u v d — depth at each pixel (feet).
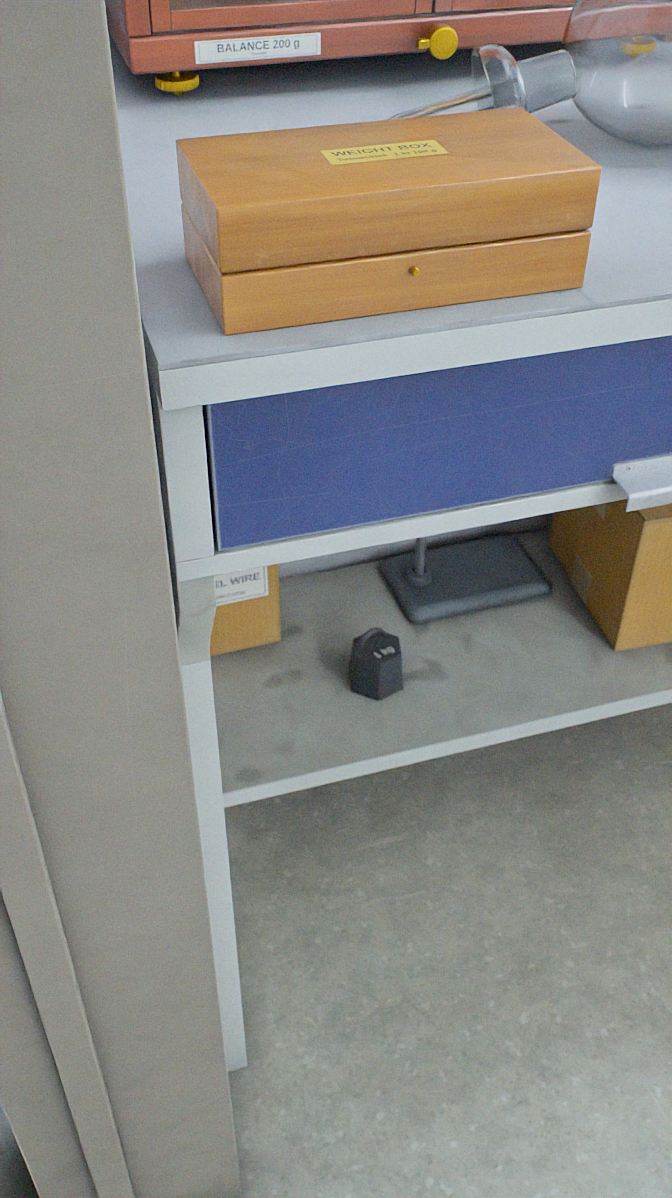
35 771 1.915
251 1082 3.528
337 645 4.487
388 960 3.859
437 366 1.841
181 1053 2.648
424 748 4.081
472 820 4.320
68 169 1.312
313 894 4.059
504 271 1.833
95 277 1.403
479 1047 3.624
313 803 4.375
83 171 1.318
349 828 4.285
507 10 2.698
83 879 2.135
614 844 4.241
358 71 2.838
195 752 2.574
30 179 1.306
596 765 4.538
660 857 4.198
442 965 3.847
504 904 4.035
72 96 1.263
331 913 3.999
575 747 4.611
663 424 2.158
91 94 1.268
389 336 1.777
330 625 4.577
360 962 3.852
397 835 4.263
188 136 2.456
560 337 1.879
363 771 4.058
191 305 1.836
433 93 2.707
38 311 1.408
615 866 4.165
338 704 4.238
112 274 1.407
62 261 1.378
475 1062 3.585
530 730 4.206
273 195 1.664
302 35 2.582
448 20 2.661
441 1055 3.602
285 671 4.371
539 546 4.991
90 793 1.991
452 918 3.988
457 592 4.653
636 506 2.169
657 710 4.775
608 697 4.281
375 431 1.963
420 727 4.153
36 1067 2.497
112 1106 2.706
